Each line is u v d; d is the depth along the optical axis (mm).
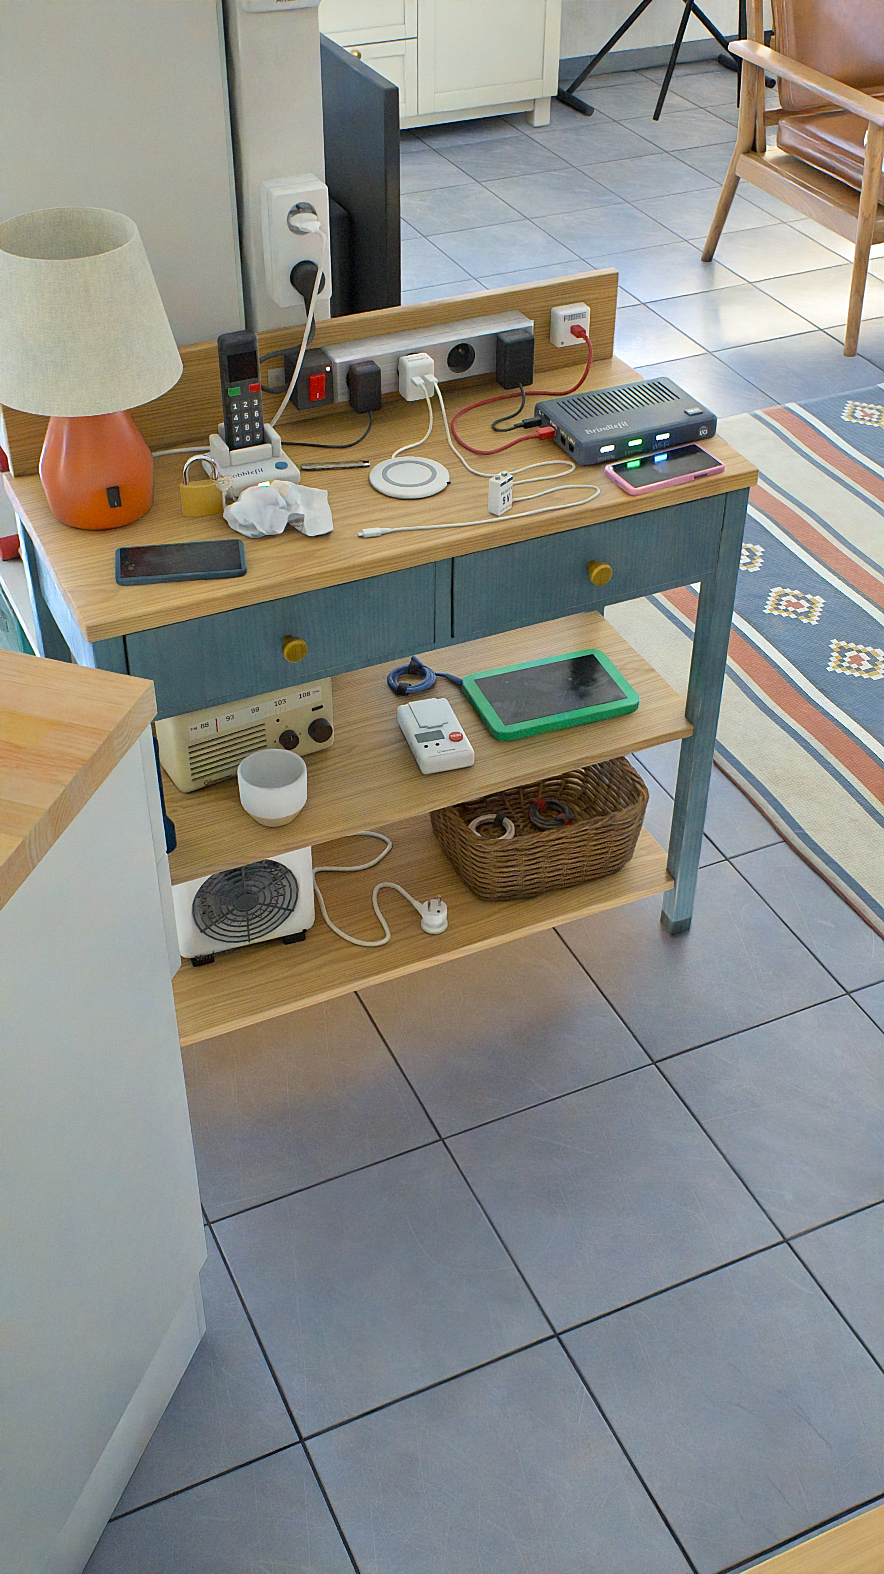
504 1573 1854
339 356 2155
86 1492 1813
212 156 2023
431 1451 1963
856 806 2872
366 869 2581
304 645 1962
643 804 2504
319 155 2063
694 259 4748
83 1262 1673
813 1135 2326
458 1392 2021
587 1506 1913
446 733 2321
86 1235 1666
